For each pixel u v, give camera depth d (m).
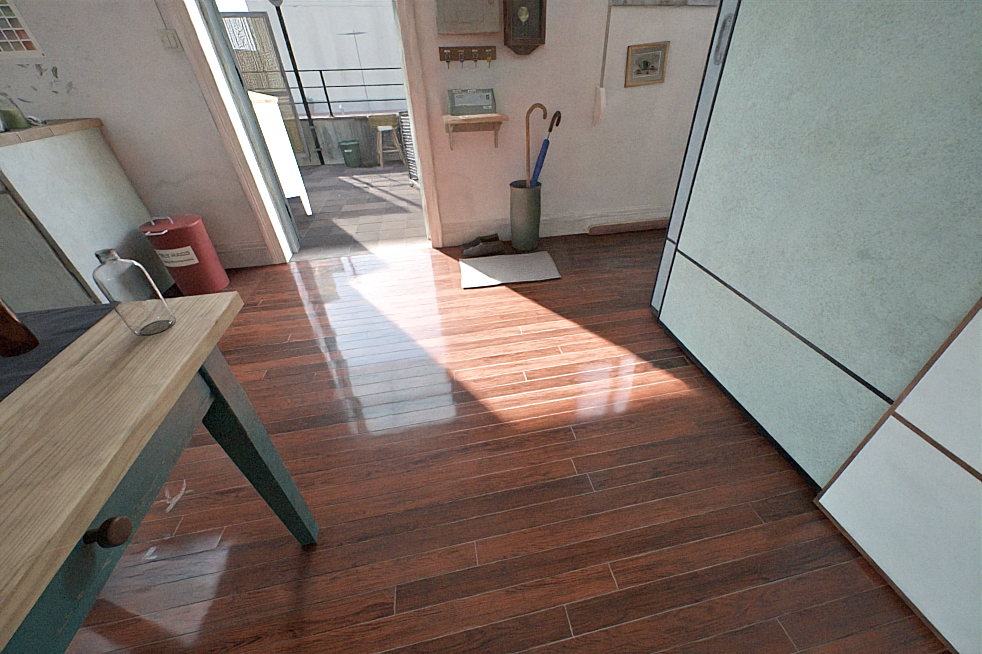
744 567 1.004
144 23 1.836
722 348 1.478
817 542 1.052
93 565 0.447
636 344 1.792
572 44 2.245
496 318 1.994
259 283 2.366
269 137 2.994
